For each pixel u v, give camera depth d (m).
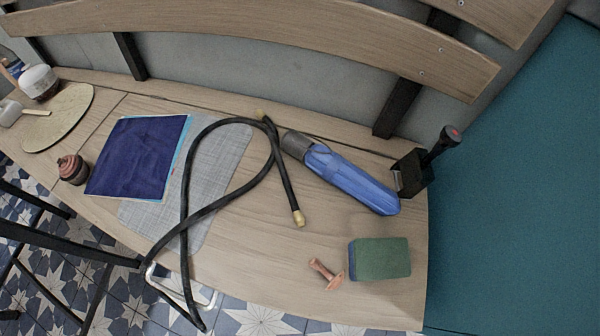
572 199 0.133
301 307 0.260
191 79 0.477
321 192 0.364
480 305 0.215
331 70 0.380
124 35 0.348
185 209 0.302
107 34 0.376
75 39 0.394
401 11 0.254
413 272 0.302
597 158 0.111
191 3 0.258
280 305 0.259
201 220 0.307
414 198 0.379
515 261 0.189
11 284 0.380
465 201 0.336
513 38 0.180
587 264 0.099
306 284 0.279
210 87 0.489
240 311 0.581
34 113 0.351
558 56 0.161
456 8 0.186
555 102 0.170
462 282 0.272
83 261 0.536
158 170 0.336
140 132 0.376
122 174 0.320
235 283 0.267
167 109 0.424
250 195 0.344
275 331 0.560
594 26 0.106
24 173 0.639
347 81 0.392
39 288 0.339
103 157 0.331
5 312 0.297
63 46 0.422
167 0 0.254
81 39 0.394
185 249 0.267
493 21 0.177
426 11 0.240
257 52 0.380
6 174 0.603
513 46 0.188
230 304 0.588
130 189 0.307
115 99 0.426
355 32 0.259
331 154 0.351
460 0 0.175
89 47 0.419
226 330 0.538
